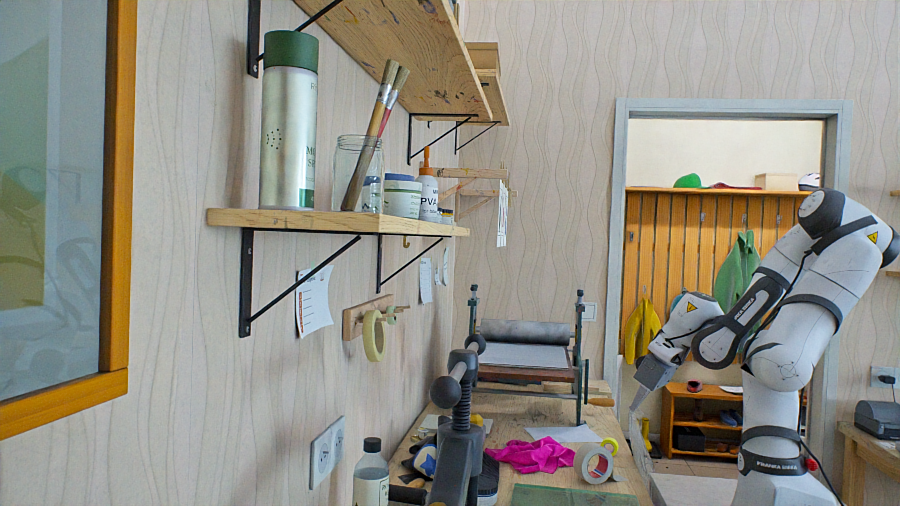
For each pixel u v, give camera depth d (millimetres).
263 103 745
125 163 543
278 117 733
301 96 738
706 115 2736
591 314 2745
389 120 1545
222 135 749
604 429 2029
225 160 758
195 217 698
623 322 4692
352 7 949
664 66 2690
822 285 1294
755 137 4555
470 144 2809
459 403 904
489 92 2133
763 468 1323
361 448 1420
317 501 1140
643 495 1509
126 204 547
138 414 612
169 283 654
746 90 2648
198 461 726
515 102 2778
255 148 835
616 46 2715
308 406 1074
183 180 672
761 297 1471
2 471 457
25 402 447
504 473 1615
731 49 2652
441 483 807
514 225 2791
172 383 667
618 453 1803
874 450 2330
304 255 1026
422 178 1206
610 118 2725
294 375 1005
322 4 942
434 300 2332
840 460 2632
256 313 815
